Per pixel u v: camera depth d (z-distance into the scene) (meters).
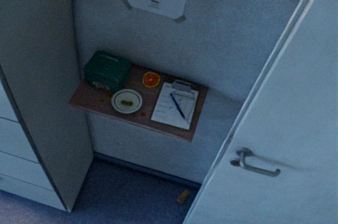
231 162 1.125
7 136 1.001
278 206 1.453
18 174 1.329
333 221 1.548
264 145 1.017
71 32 1.026
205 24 0.983
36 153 1.104
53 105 1.118
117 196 1.928
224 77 1.200
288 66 0.701
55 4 0.826
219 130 1.523
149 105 1.141
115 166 1.999
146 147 1.783
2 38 0.642
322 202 1.360
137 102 1.116
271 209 1.494
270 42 1.009
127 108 1.098
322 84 0.738
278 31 0.962
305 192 1.291
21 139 1.004
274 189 1.299
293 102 0.814
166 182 2.070
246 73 1.161
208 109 1.394
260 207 1.487
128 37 1.074
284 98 0.805
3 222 1.628
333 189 1.237
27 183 1.416
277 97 0.805
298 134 0.940
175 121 1.144
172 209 2.012
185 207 2.045
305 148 1.003
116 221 1.867
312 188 1.251
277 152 1.046
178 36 1.046
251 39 1.012
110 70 1.055
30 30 0.756
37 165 1.189
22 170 1.273
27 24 0.727
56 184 1.424
